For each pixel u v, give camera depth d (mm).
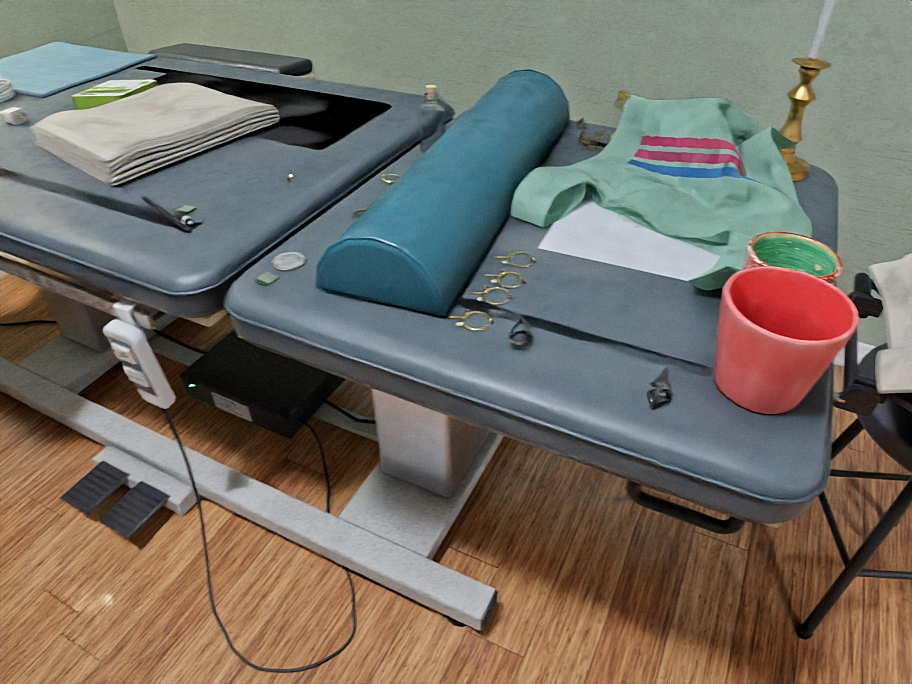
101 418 1295
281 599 1062
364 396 1444
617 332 634
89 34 1875
